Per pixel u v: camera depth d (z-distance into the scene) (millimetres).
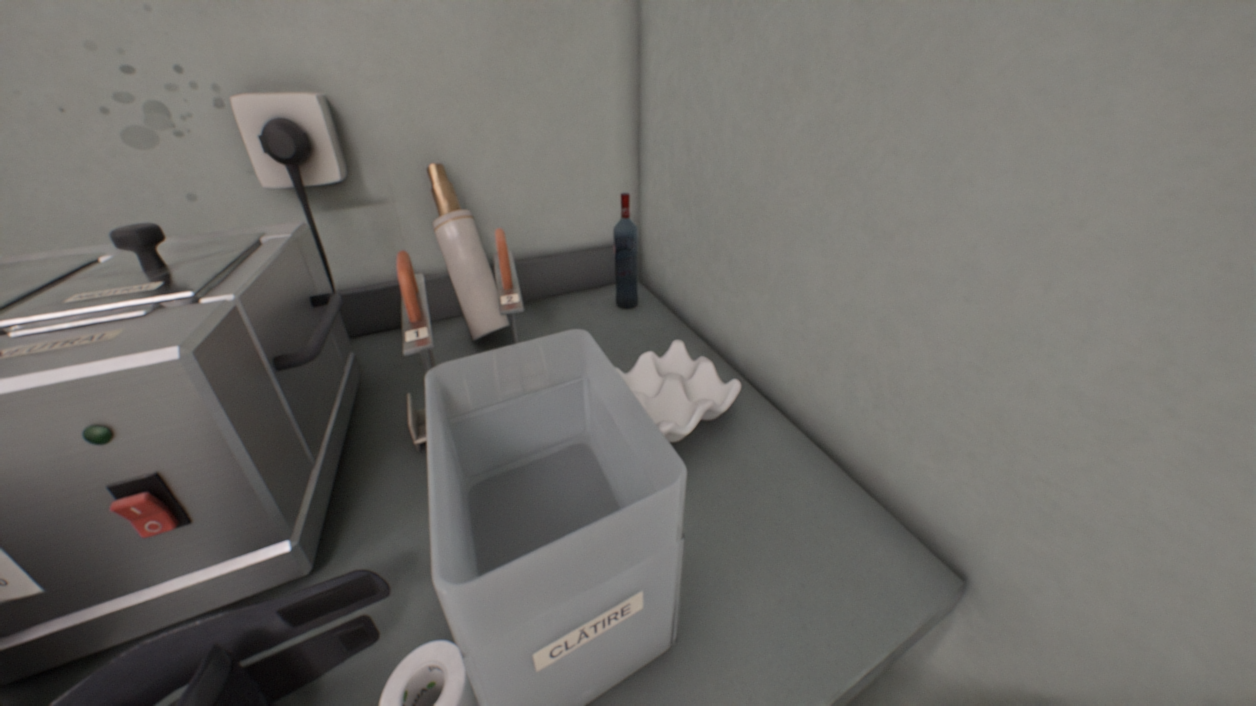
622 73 613
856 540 313
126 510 205
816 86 338
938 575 289
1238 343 165
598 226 693
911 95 271
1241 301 163
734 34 416
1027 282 231
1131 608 211
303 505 291
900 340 309
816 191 357
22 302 243
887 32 277
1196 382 178
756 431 415
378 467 375
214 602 255
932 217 272
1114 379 204
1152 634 205
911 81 269
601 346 554
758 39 387
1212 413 175
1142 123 180
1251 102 152
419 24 486
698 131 506
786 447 396
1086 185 201
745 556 303
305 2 435
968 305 261
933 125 261
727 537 316
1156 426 192
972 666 300
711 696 231
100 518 210
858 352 347
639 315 631
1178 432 186
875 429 344
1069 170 206
